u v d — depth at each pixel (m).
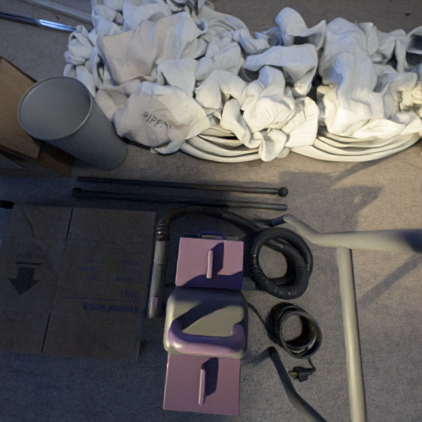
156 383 0.522
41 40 0.781
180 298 0.326
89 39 0.645
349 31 0.514
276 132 0.560
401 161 0.668
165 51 0.560
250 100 0.542
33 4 0.817
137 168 0.660
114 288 0.532
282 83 0.489
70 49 0.603
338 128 0.519
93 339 0.504
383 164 0.665
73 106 0.537
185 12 0.519
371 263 0.593
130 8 0.597
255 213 0.626
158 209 0.628
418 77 0.610
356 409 0.208
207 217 0.623
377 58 0.612
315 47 0.522
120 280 0.536
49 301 0.524
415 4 0.830
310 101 0.516
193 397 0.325
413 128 0.612
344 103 0.485
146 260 0.548
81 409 0.509
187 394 0.326
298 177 0.654
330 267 0.590
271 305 0.566
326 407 0.511
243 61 0.577
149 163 0.664
